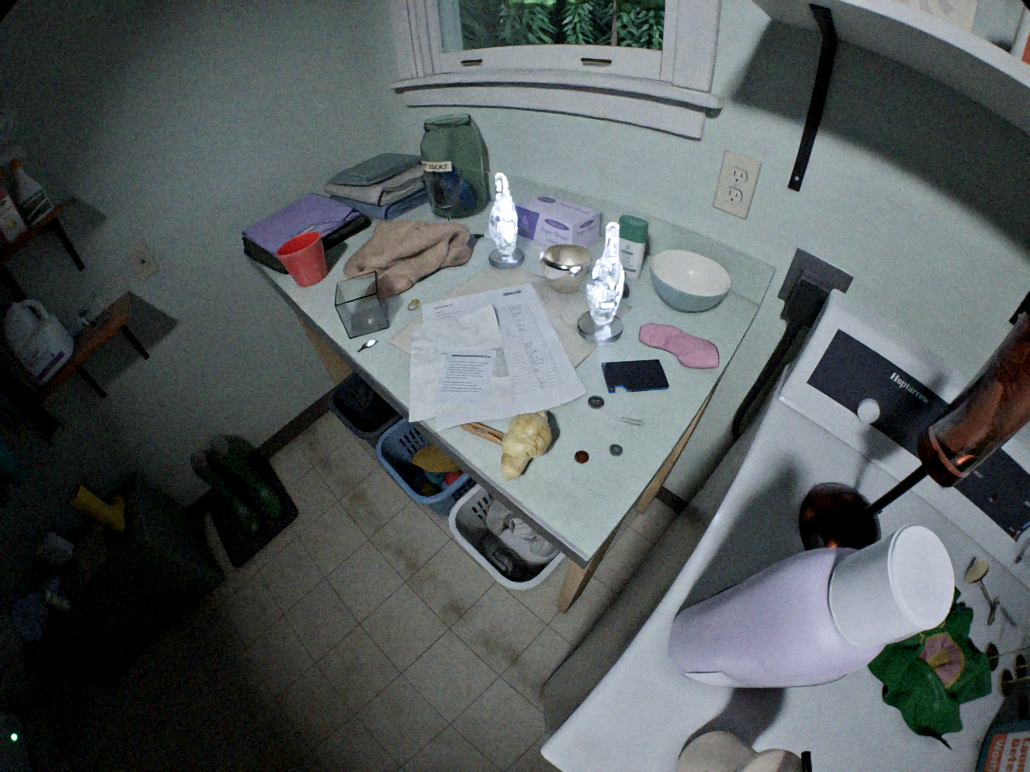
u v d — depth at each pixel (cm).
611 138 64.9
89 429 79.5
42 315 49.5
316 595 116.6
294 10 65.7
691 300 56.7
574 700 34.3
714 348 54.0
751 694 27.0
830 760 19.8
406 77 83.7
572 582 75.8
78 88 33.2
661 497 133.5
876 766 17.2
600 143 67.3
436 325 63.4
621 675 30.4
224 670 94.2
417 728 89.1
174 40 46.7
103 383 80.0
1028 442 22.4
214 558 122.9
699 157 55.9
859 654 11.6
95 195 54.6
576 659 72.5
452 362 57.3
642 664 30.8
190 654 95.5
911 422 35.5
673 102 50.5
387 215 94.7
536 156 80.0
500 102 73.2
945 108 20.7
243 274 108.3
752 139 47.0
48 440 61.7
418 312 66.4
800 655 13.5
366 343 62.0
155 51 44.6
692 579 35.8
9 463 44.3
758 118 43.8
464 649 106.2
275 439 152.9
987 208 23.3
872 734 20.0
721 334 59.5
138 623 86.0
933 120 23.3
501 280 71.2
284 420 152.9
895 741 18.2
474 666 102.6
